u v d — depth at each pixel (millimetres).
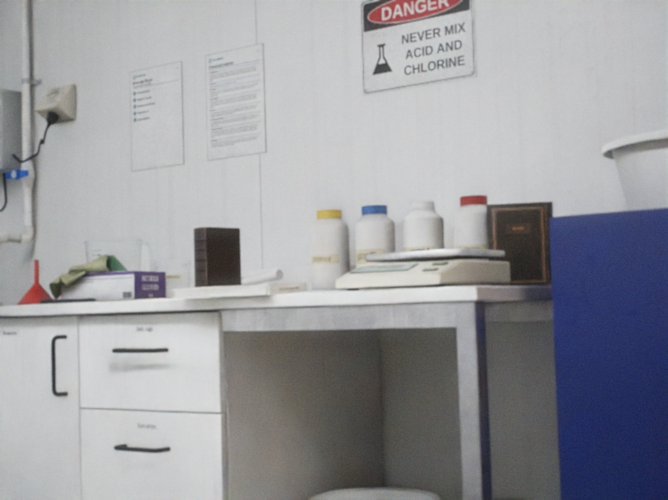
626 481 1794
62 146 3355
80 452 2394
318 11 2783
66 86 3321
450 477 2515
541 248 2228
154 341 2266
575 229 1861
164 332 2250
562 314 1870
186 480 2201
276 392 2298
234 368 2193
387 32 2652
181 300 2183
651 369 1775
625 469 1796
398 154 2627
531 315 2336
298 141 2809
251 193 2898
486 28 2495
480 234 2301
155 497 2251
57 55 3382
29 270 3430
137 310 2257
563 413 1863
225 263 2307
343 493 2374
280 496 2288
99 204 3248
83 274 2690
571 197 2360
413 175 2600
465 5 2526
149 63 3140
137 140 3155
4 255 3506
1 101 3395
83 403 2390
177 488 2215
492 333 2463
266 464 2257
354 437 2523
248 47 2915
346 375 2511
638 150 1889
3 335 2560
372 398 2593
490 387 2462
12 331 2541
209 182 2988
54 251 3362
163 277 2726
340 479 2468
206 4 3015
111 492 2329
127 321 2316
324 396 2436
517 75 2445
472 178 2505
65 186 3341
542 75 2409
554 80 2392
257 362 2253
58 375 2441
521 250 2235
